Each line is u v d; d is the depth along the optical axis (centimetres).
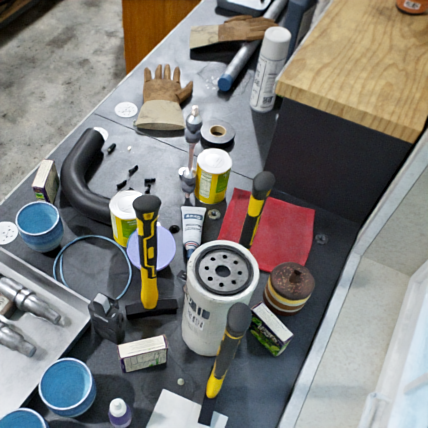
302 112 86.4
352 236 99.0
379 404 74.1
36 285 89.3
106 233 97.1
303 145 92.1
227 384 80.6
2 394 77.9
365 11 97.2
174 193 103.7
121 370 81.3
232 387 80.3
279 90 85.2
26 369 80.3
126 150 110.5
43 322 85.2
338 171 92.7
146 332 85.3
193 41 130.4
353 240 98.5
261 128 116.4
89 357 82.3
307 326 87.2
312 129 88.2
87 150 103.1
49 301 87.6
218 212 100.2
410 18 96.4
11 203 100.5
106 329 79.0
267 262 94.1
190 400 78.9
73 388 78.3
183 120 114.9
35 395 78.4
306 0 117.1
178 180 105.9
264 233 98.0
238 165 109.1
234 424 77.0
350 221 101.2
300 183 100.3
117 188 103.9
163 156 109.8
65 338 83.7
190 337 78.1
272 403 79.1
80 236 96.4
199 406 78.3
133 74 126.2
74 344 83.0
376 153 85.2
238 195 103.3
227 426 76.7
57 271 91.7
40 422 73.0
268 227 99.0
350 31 93.0
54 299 87.9
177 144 112.2
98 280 90.9
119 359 76.4
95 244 95.5
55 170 99.7
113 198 89.3
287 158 96.8
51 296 88.2
